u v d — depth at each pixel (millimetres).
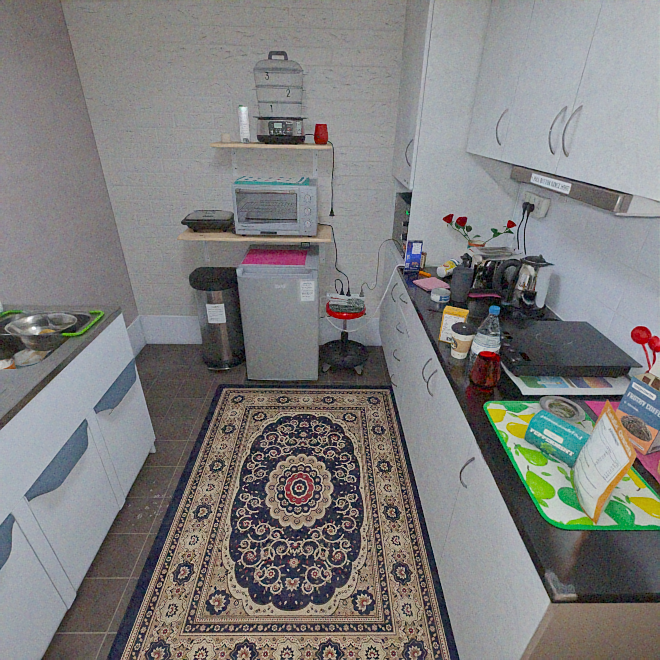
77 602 1477
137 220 2667
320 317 3021
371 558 1638
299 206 2313
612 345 1322
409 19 2045
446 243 2152
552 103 1195
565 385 1231
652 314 1194
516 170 1396
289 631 1400
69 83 2175
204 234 2431
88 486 1495
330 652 1348
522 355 1255
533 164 1301
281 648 1355
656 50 821
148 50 2208
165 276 2866
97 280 2461
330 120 2391
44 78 1981
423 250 2169
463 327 1367
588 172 1029
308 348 2562
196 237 2369
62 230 2128
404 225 2191
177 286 2906
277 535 1718
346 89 2314
